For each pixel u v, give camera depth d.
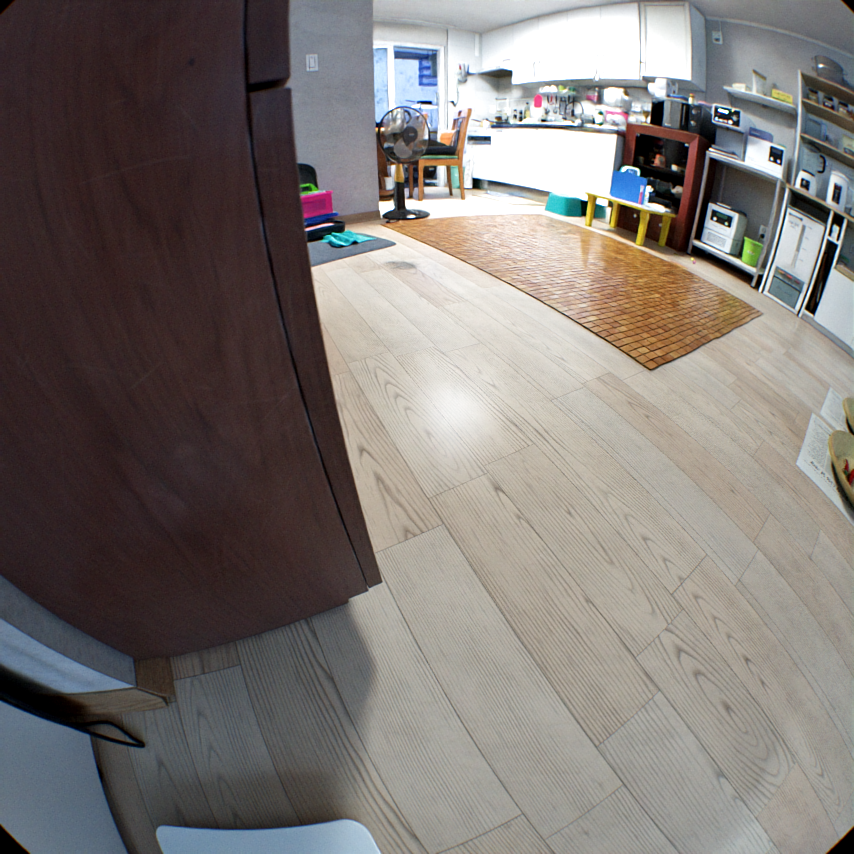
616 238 2.069
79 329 0.103
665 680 0.304
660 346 0.901
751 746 0.185
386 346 0.880
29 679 0.142
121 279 0.104
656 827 0.150
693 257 2.004
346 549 0.297
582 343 0.901
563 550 0.467
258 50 0.075
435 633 0.387
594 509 0.516
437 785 0.244
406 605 0.415
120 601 0.202
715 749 0.207
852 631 0.225
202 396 0.156
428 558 0.466
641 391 0.744
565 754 0.259
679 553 0.441
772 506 0.475
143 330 0.122
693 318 1.088
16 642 0.116
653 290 1.279
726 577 0.394
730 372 0.826
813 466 0.532
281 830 0.170
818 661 0.227
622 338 0.927
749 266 1.639
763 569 0.387
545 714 0.301
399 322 0.979
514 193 3.344
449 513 0.521
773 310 1.375
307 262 0.146
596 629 0.375
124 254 0.099
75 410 0.119
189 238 0.111
